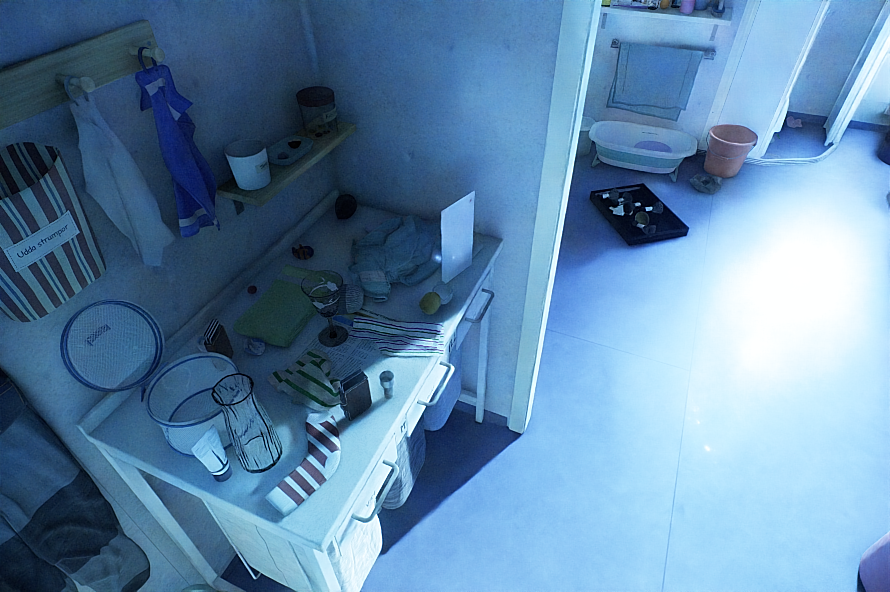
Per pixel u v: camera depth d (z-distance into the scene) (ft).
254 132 4.253
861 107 12.869
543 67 3.919
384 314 4.287
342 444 3.418
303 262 4.785
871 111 12.839
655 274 9.183
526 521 6.040
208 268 4.186
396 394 3.705
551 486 6.347
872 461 6.557
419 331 4.123
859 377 7.512
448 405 5.898
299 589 4.639
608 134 12.081
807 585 5.528
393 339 4.044
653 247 9.740
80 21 2.839
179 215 3.653
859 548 5.797
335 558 3.956
